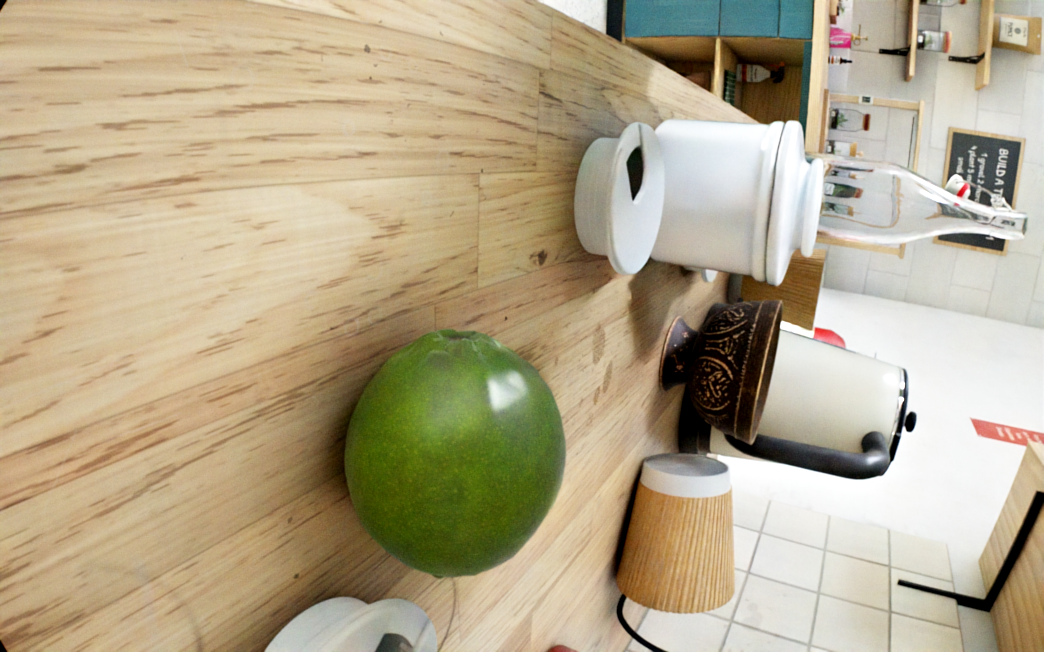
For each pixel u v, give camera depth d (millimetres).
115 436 97
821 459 444
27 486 81
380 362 165
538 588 313
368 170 146
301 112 123
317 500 151
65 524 88
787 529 801
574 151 249
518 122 205
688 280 481
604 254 277
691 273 486
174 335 106
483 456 126
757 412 475
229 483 124
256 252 121
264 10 107
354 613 144
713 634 606
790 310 634
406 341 174
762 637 597
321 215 136
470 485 125
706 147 306
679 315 475
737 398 395
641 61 300
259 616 136
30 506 81
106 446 95
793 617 624
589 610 420
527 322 241
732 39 1970
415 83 154
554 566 329
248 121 111
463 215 187
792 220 297
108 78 82
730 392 398
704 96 430
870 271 2418
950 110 2047
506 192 207
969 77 1964
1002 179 1991
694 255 331
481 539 129
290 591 146
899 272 2347
